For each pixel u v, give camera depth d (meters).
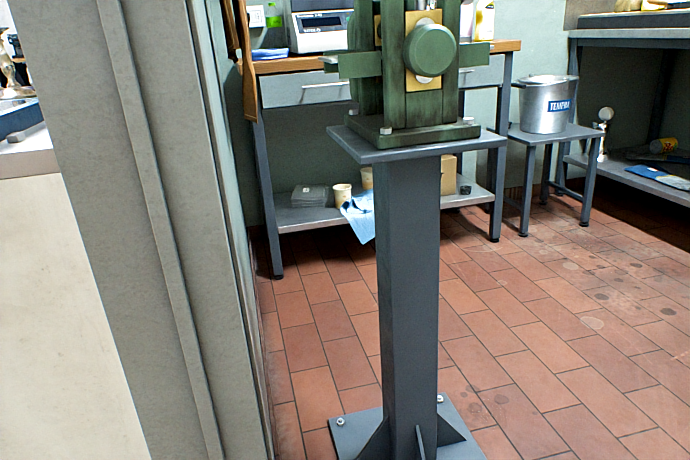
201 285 0.561
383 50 0.709
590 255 2.037
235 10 1.343
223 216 0.552
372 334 1.626
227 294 0.573
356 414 1.281
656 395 1.286
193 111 0.487
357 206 2.064
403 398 1.014
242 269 0.916
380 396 1.353
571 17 2.382
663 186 2.066
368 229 2.026
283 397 1.376
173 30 0.455
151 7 0.444
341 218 1.988
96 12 0.436
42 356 0.772
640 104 2.672
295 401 1.358
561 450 1.146
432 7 1.965
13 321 0.739
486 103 2.458
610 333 1.542
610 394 1.300
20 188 0.670
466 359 1.474
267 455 0.719
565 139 2.091
